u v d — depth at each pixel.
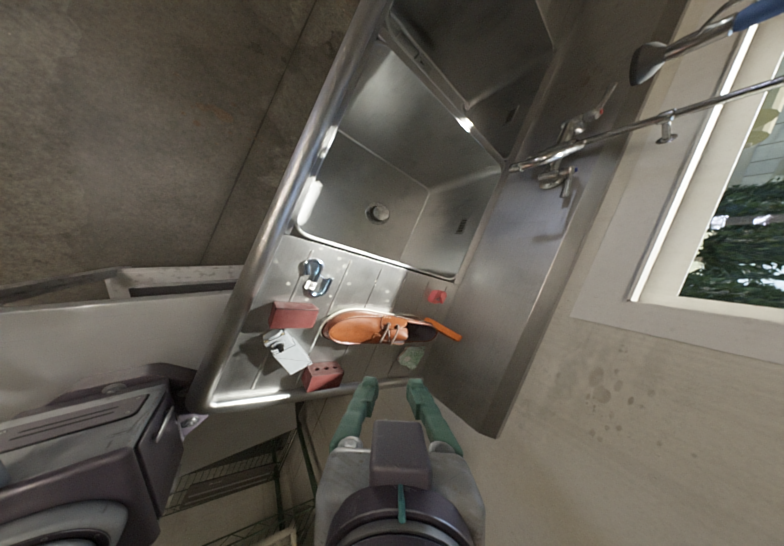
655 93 0.502
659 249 0.454
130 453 0.231
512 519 0.443
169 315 0.379
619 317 0.420
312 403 1.288
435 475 0.114
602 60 0.580
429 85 0.462
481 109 0.853
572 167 0.503
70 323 0.319
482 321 0.591
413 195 0.887
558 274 0.501
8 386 0.302
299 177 0.352
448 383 0.606
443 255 0.741
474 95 0.878
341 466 0.118
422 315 0.628
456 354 0.617
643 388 0.372
